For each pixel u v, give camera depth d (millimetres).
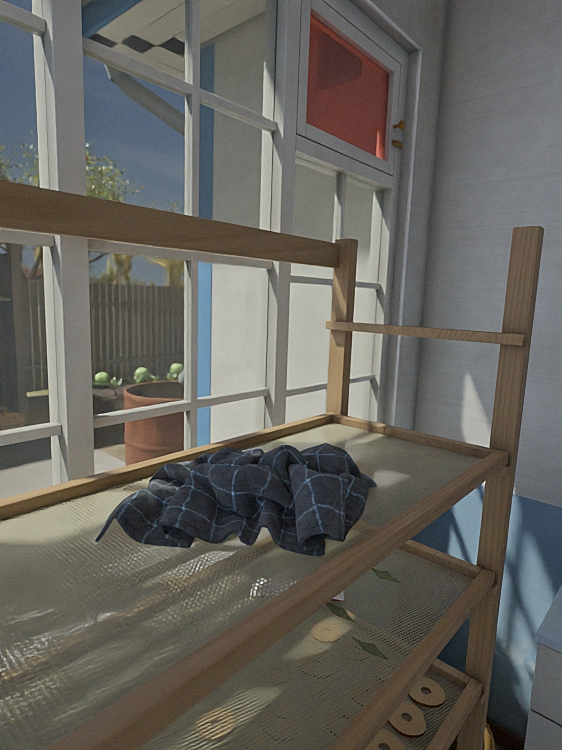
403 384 1559
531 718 944
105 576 435
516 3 1331
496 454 779
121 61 775
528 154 1347
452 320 1537
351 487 559
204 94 903
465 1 1419
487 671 862
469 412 1528
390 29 1276
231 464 582
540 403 1387
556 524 1389
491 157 1412
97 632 366
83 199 577
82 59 712
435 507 577
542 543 1420
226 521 535
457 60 1450
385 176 1384
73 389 767
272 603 380
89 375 785
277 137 1060
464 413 1539
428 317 1590
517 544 1468
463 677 875
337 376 1020
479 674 872
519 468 1443
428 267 1573
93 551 476
